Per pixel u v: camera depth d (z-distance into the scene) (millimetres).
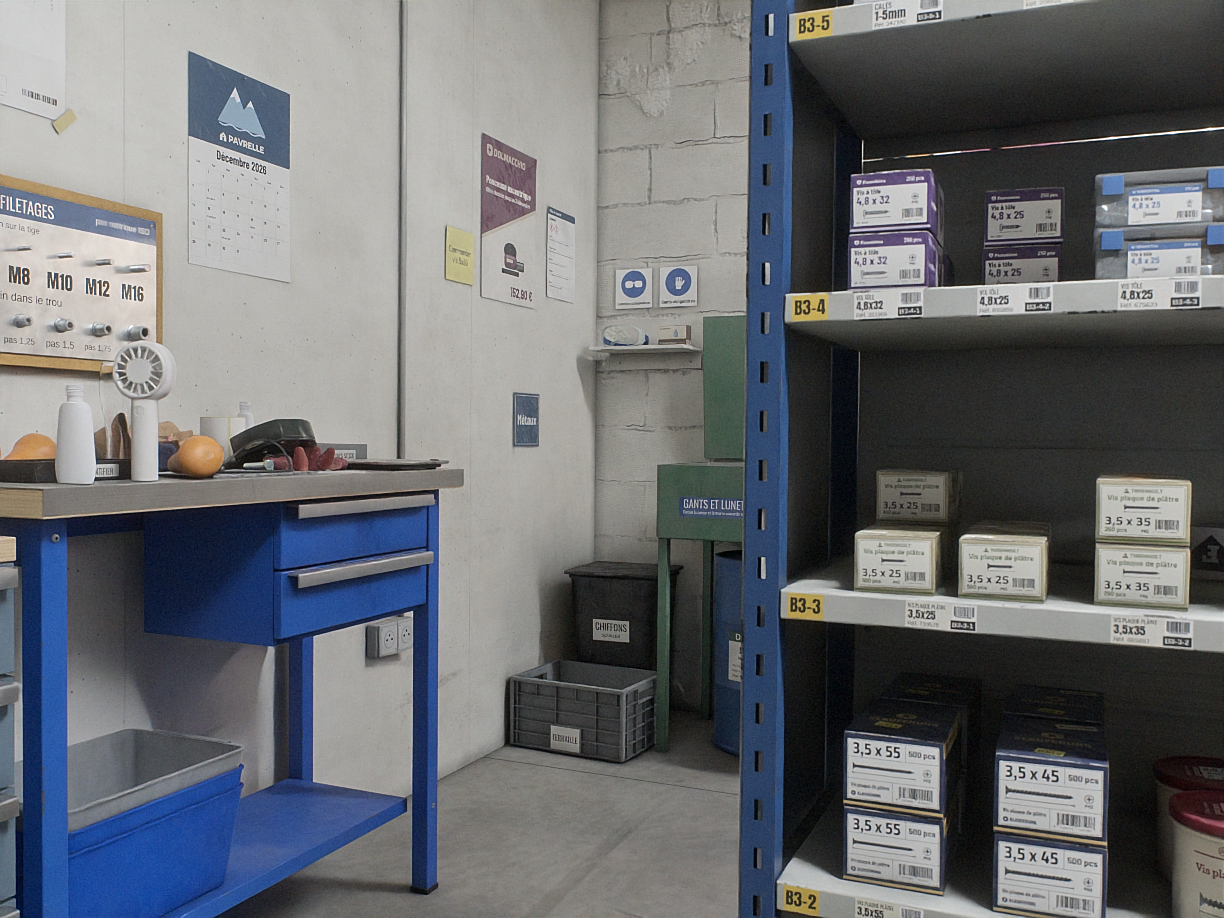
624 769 3169
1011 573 1036
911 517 1203
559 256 3678
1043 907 1027
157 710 2123
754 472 1113
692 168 3812
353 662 2691
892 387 1450
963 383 1414
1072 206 1357
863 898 1079
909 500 1203
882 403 1456
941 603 1043
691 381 3830
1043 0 995
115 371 1586
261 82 2351
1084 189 1351
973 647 1415
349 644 2675
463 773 3117
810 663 1401
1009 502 1394
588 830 2678
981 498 1408
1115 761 1350
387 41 2768
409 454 2895
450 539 3091
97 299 1938
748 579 1118
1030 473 1383
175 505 1586
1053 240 1133
